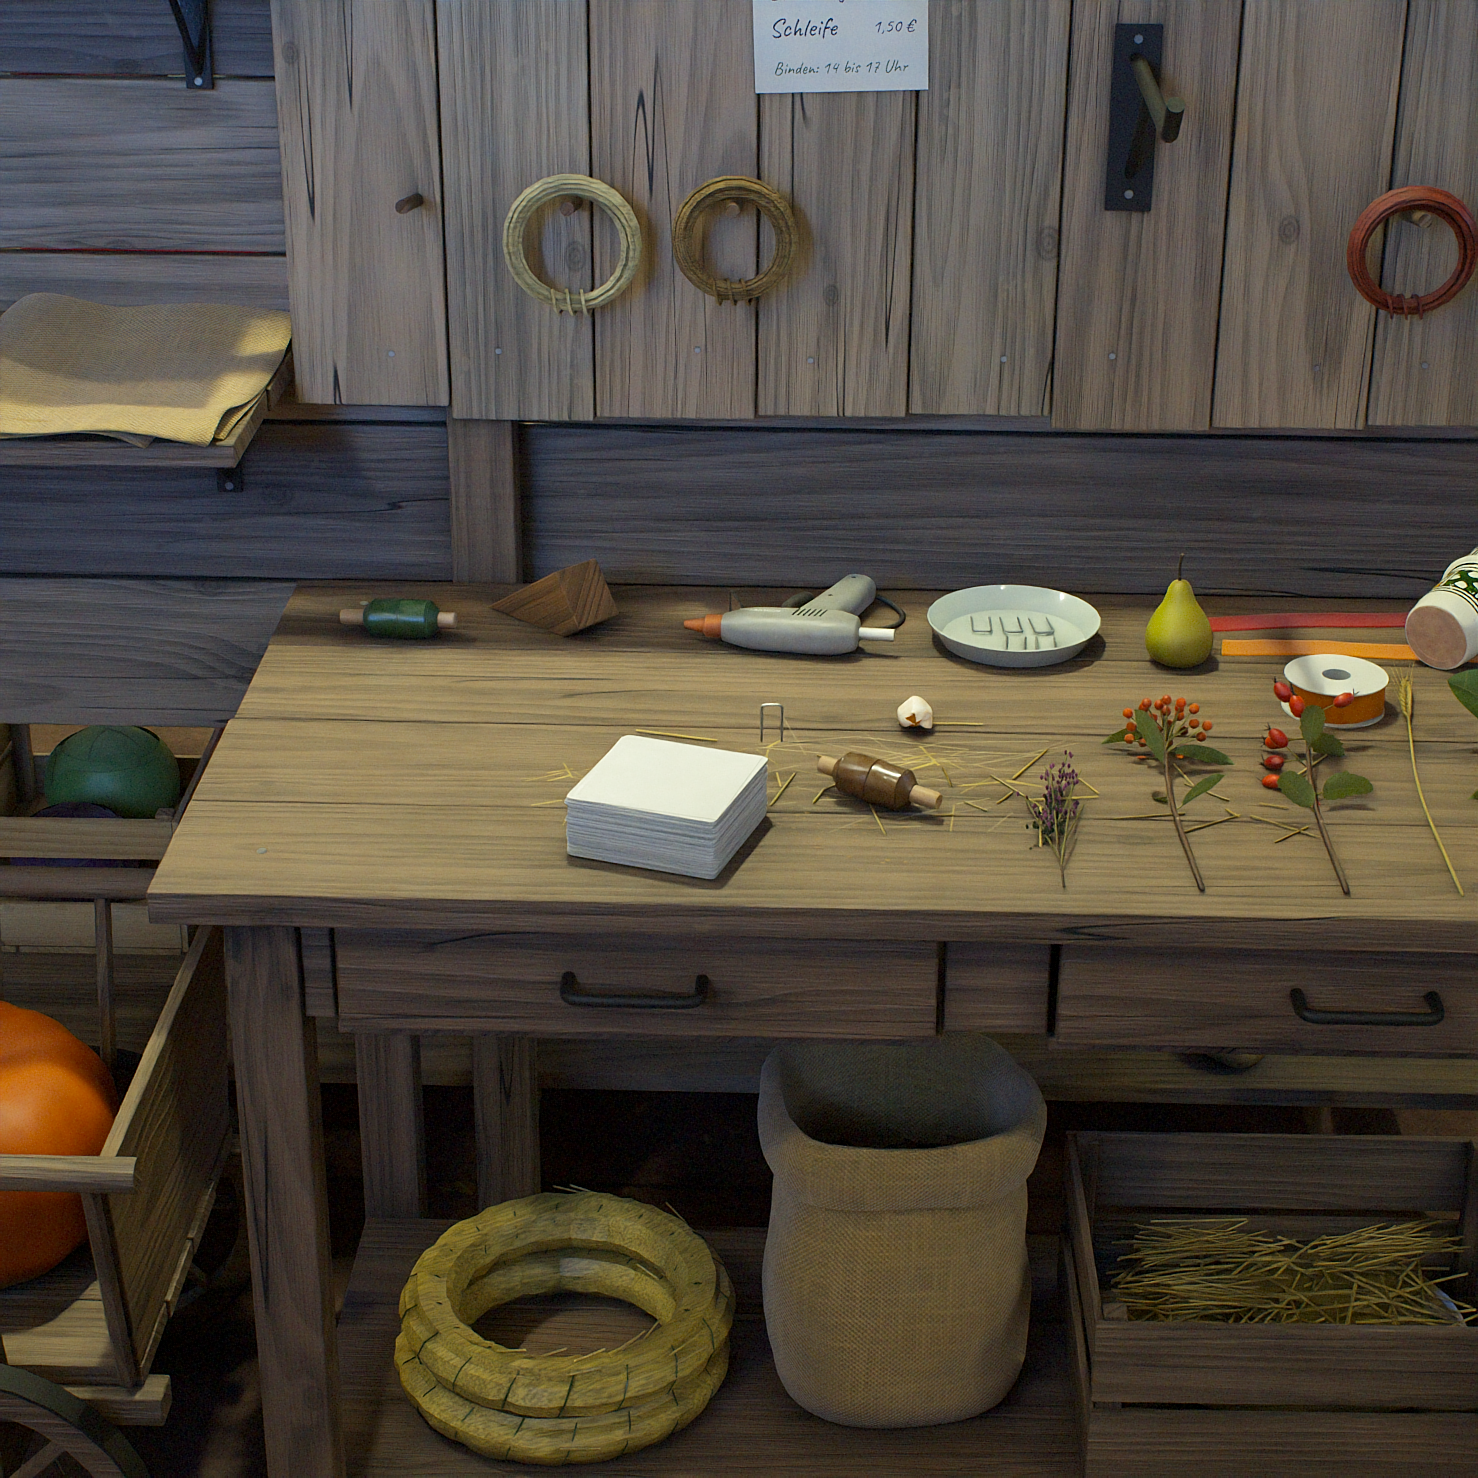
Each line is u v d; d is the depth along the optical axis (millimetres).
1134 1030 2137
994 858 2137
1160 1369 2408
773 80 2449
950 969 2141
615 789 2126
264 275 2619
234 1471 2752
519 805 2216
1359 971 2108
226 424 2406
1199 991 2121
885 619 2556
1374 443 2647
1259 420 2563
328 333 2562
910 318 2550
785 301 2534
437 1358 2486
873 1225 2428
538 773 2267
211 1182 2667
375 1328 2663
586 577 2515
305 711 2372
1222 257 2578
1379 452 2650
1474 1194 2650
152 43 2533
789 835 2170
